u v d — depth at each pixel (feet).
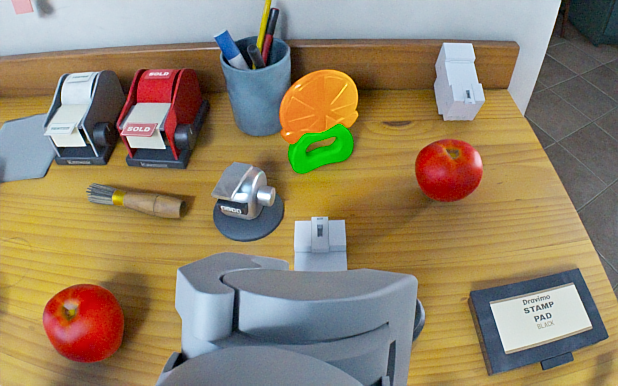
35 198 1.154
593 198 4.280
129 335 0.828
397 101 1.636
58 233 1.053
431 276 1.007
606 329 0.821
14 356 0.697
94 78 1.328
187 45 1.549
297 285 0.367
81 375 0.712
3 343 0.717
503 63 1.623
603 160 4.792
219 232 1.114
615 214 4.047
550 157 4.874
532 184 1.264
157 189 1.234
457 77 1.436
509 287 0.912
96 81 1.308
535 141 1.438
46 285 0.900
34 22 1.466
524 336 0.797
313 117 1.185
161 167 1.304
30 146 1.360
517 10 1.543
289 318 0.307
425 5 1.527
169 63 1.566
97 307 0.724
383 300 0.372
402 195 1.240
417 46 1.563
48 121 1.210
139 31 1.542
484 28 1.596
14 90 1.605
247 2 1.494
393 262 1.045
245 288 0.329
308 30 1.583
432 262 1.042
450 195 1.114
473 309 0.882
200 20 1.530
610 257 3.583
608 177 4.536
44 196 1.166
